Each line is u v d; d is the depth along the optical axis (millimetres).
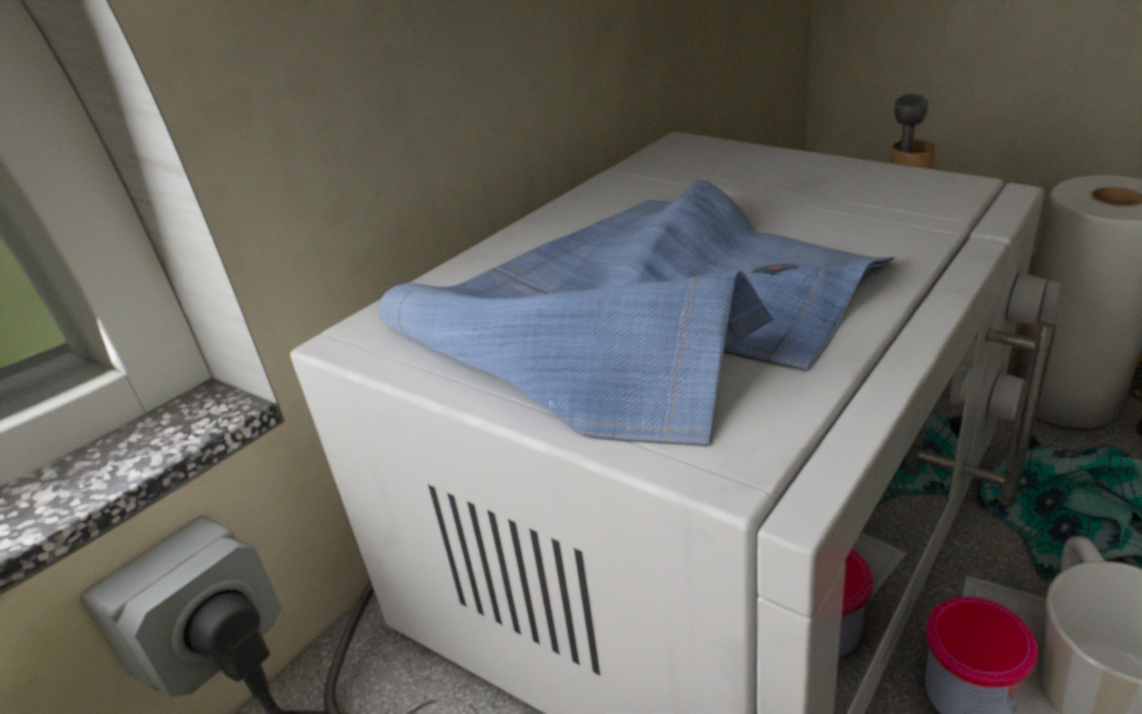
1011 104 1103
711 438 439
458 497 511
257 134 533
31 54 496
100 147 529
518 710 620
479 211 717
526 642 560
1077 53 1038
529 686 591
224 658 529
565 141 791
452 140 671
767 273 547
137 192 543
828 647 439
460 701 629
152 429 574
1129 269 754
